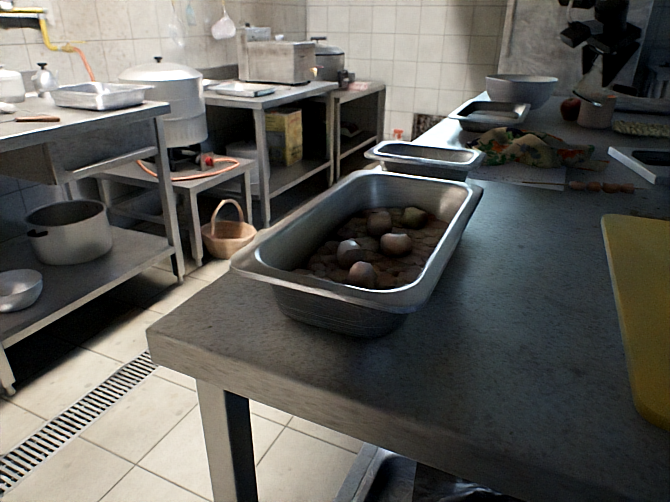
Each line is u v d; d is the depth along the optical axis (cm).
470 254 57.6
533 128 125.1
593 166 91.6
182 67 224.2
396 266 49.5
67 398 153.4
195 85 224.1
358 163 405.2
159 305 203.5
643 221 64.4
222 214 298.0
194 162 237.0
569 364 39.3
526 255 57.4
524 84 142.2
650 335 41.0
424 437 33.8
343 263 48.5
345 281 46.6
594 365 39.2
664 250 56.2
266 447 136.7
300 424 144.6
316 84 308.2
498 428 33.1
